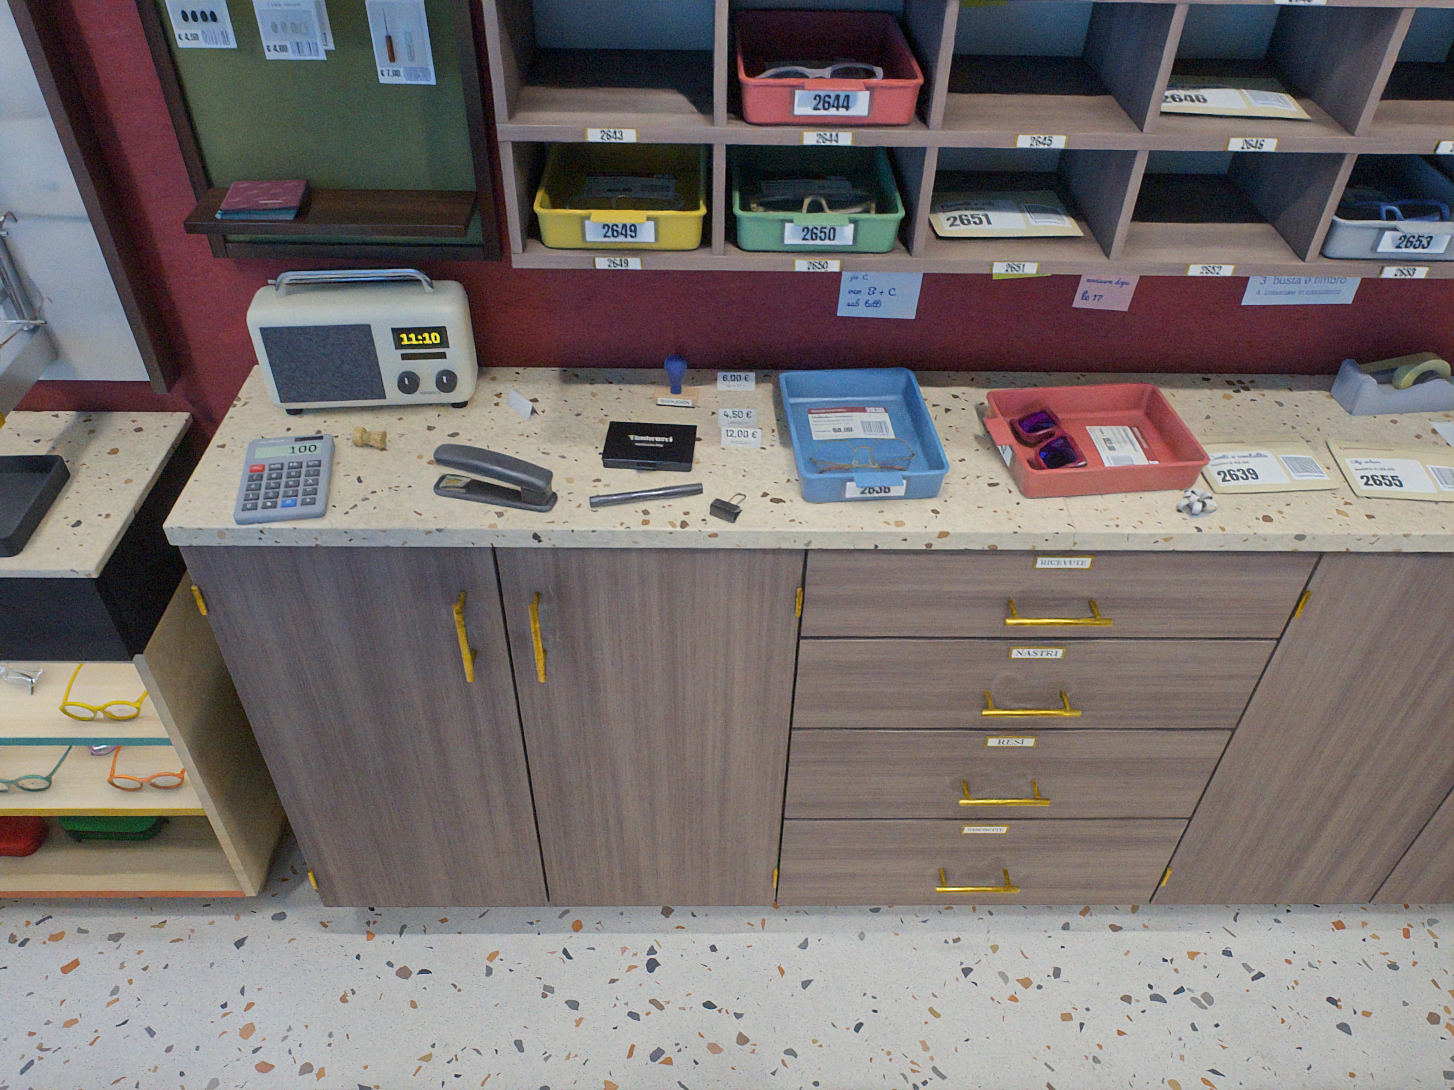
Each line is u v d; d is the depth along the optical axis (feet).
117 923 6.202
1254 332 4.996
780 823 5.515
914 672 4.803
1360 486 4.456
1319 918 6.379
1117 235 3.805
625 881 5.830
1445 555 4.403
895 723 5.024
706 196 4.197
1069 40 4.117
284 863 6.510
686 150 4.330
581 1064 5.668
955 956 6.156
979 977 6.066
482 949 6.129
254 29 4.023
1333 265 3.885
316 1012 5.843
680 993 5.962
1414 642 4.729
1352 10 3.601
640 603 4.505
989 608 4.556
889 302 4.862
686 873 5.790
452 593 4.452
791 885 5.880
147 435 5.023
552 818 5.456
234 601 4.462
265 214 4.186
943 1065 5.702
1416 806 5.505
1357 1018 5.935
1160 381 5.053
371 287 4.520
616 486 4.388
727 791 5.336
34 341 4.738
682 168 4.355
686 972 6.053
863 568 4.399
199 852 6.224
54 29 4.040
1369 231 3.819
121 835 6.229
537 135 3.542
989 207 4.056
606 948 6.149
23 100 4.187
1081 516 4.307
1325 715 5.036
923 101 3.650
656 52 4.084
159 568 4.980
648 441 4.532
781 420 4.757
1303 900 6.058
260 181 4.341
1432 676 4.873
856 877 5.840
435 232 4.204
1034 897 5.995
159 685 4.985
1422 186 4.215
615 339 4.968
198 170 4.333
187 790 5.702
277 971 6.009
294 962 6.050
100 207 4.359
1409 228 3.760
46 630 4.640
